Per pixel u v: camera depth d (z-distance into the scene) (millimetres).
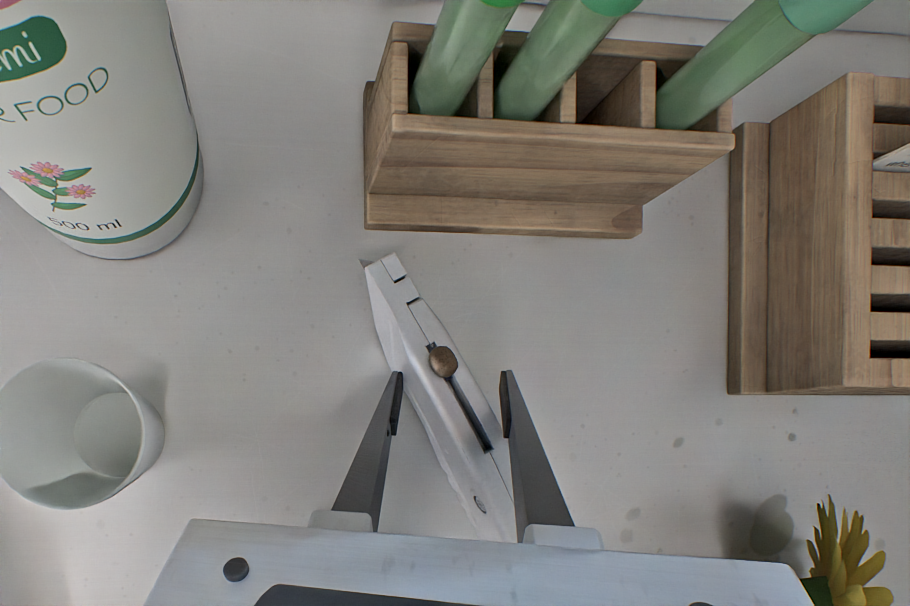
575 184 201
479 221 213
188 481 211
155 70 129
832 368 202
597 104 198
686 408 234
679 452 234
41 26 95
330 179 214
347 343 217
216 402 212
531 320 225
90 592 208
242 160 210
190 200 195
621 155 181
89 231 175
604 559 102
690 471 235
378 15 215
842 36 238
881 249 202
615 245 229
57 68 105
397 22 164
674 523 235
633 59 174
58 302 204
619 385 230
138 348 208
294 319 214
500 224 214
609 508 231
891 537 247
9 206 201
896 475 246
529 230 217
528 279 225
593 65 177
